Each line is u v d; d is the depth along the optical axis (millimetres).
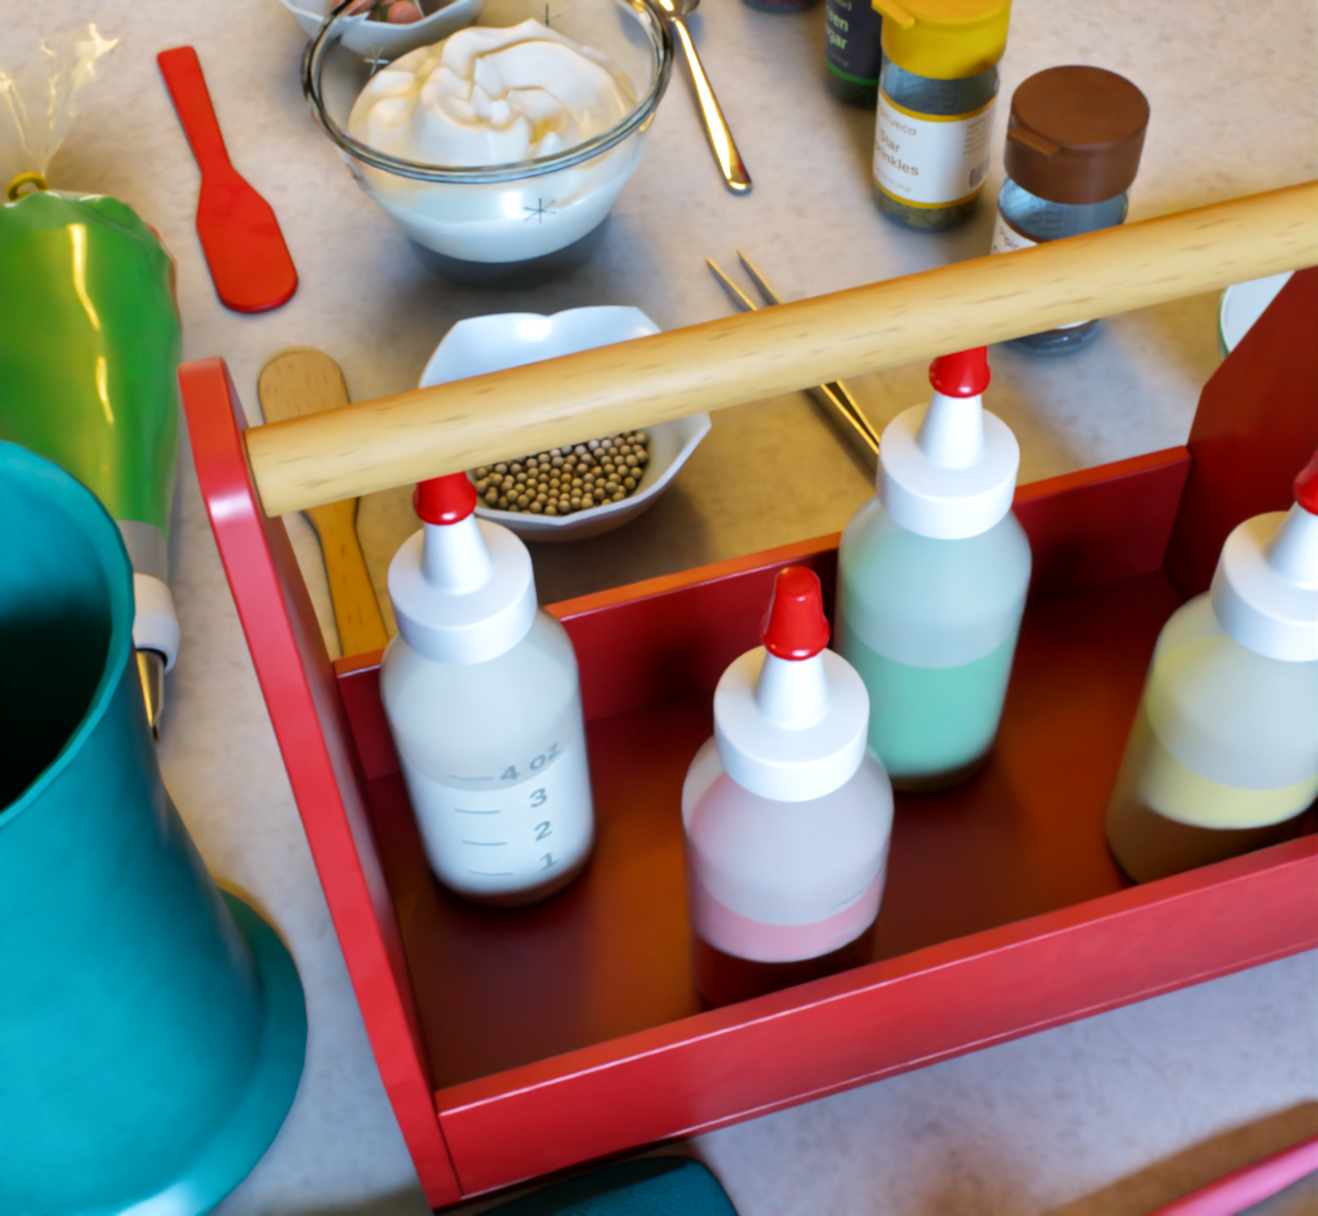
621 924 453
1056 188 526
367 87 607
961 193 608
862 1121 426
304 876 472
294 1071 433
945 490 390
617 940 451
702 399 312
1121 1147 419
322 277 618
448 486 355
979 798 472
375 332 600
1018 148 527
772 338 312
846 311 314
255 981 430
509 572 380
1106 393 570
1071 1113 425
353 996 450
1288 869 404
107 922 341
